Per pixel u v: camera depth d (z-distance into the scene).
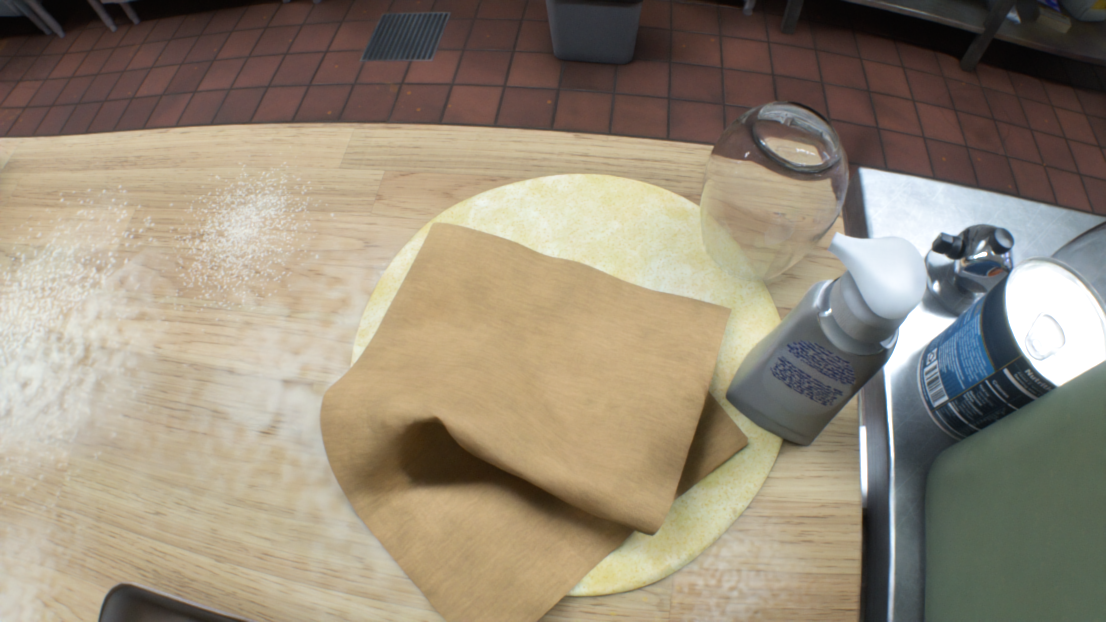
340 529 0.360
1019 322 0.290
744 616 0.335
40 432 0.384
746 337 0.407
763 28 1.824
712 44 1.786
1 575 0.339
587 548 0.352
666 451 0.344
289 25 1.903
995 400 0.317
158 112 1.760
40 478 0.368
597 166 0.470
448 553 0.345
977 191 0.461
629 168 0.469
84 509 0.360
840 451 0.375
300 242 0.448
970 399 0.336
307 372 0.404
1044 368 0.279
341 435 0.349
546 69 1.742
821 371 0.301
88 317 0.427
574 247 0.438
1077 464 0.214
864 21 1.860
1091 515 0.200
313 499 0.368
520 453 0.327
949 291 0.415
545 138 0.483
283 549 0.354
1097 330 0.288
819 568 0.345
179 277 0.439
